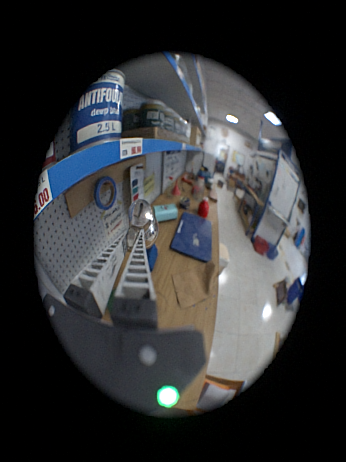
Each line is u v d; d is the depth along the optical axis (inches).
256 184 98.23
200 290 16.79
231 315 43.40
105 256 3.56
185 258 21.27
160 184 38.66
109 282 3.07
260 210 94.71
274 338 25.27
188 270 19.24
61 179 2.33
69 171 2.66
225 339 35.31
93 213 14.07
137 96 12.83
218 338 36.19
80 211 11.28
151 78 7.95
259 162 92.12
